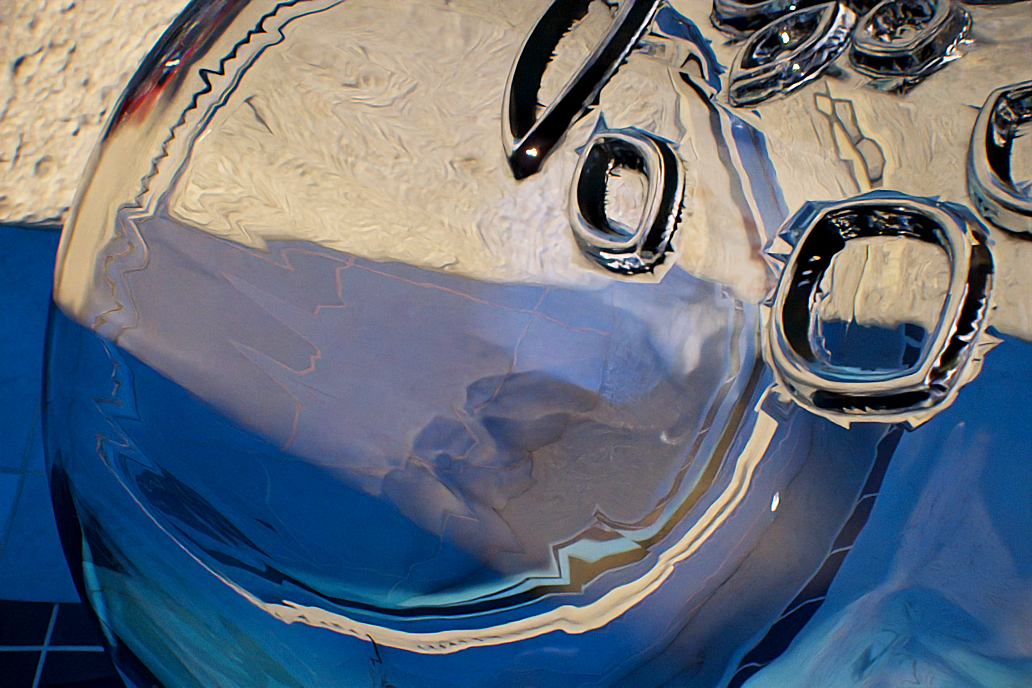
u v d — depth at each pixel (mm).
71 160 446
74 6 429
